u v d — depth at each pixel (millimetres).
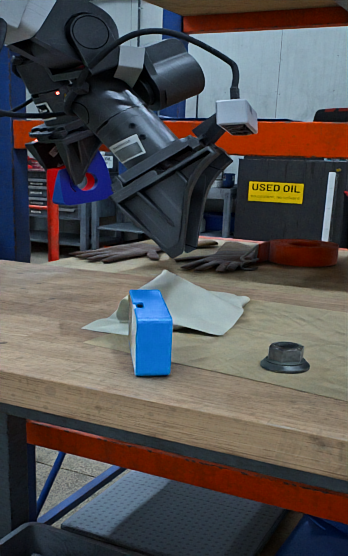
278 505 1093
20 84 1123
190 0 1378
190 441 537
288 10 1444
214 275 1181
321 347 699
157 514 1479
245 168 4475
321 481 556
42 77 886
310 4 1385
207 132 594
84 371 608
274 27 1468
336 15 1405
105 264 1263
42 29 537
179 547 1359
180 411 534
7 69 1097
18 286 965
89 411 574
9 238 1187
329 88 4823
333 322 804
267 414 520
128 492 1570
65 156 918
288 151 935
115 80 597
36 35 536
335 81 4792
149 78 610
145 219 593
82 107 599
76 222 6070
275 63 4941
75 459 2016
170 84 616
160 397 549
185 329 756
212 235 4809
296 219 4416
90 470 1950
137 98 603
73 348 676
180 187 581
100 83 590
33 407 601
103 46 561
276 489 1087
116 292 942
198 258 1325
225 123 558
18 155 1150
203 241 1512
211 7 1440
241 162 4476
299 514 1562
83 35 550
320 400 552
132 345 633
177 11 1491
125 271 1197
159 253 1413
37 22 533
